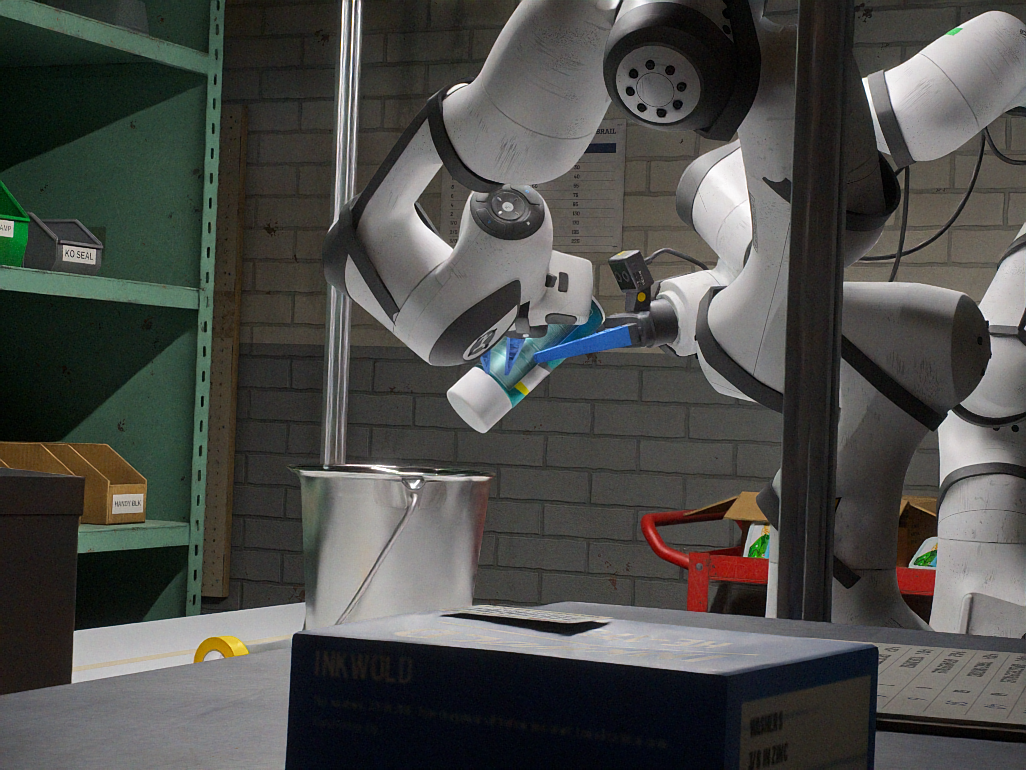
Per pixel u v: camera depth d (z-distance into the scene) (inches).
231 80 192.41
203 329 128.37
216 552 190.23
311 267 188.30
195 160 129.87
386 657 17.36
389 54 185.52
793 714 16.72
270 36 190.77
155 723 25.05
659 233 174.27
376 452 185.00
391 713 17.31
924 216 164.92
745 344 72.32
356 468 105.13
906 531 145.21
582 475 176.61
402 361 184.15
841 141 55.95
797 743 16.80
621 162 175.78
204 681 28.86
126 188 131.99
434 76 183.57
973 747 25.67
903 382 70.48
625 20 64.94
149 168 131.29
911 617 71.63
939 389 70.55
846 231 68.53
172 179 130.55
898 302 70.90
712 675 15.80
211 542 190.49
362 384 185.78
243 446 190.81
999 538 90.63
